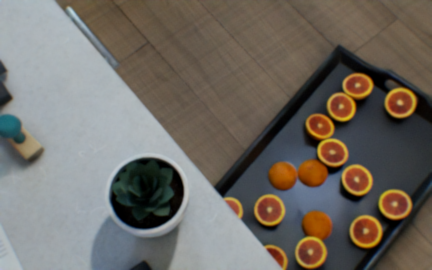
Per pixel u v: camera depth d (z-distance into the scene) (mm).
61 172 880
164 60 1777
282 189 1615
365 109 1686
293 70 1749
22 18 967
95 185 872
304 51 1767
